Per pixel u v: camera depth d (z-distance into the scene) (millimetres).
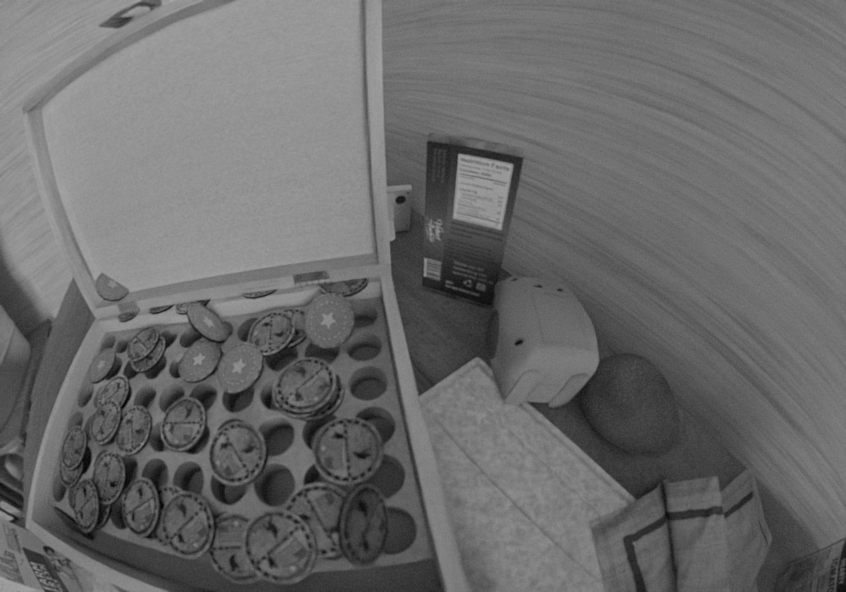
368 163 220
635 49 147
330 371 194
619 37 151
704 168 150
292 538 113
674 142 163
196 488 139
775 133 84
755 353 147
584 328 204
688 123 145
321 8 139
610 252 258
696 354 204
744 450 158
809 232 82
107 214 170
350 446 161
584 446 199
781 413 120
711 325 185
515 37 227
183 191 189
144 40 103
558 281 329
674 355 227
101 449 120
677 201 182
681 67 125
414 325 296
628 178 212
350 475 147
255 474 137
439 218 269
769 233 117
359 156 215
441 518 120
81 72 83
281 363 228
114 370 187
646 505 140
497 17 226
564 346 189
